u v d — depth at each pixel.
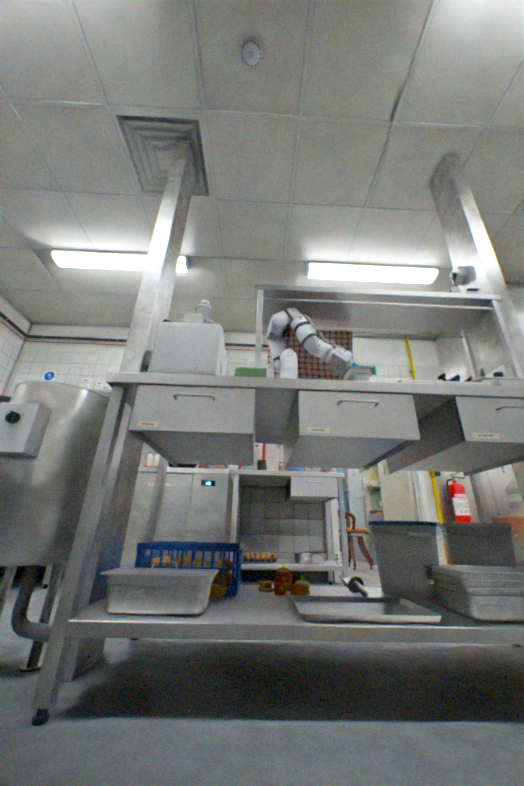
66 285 3.495
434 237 2.827
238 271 3.248
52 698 0.782
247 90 1.918
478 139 2.126
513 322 1.618
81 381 3.834
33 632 1.041
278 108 1.996
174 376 1.116
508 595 0.944
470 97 1.924
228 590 1.210
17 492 1.121
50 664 0.800
